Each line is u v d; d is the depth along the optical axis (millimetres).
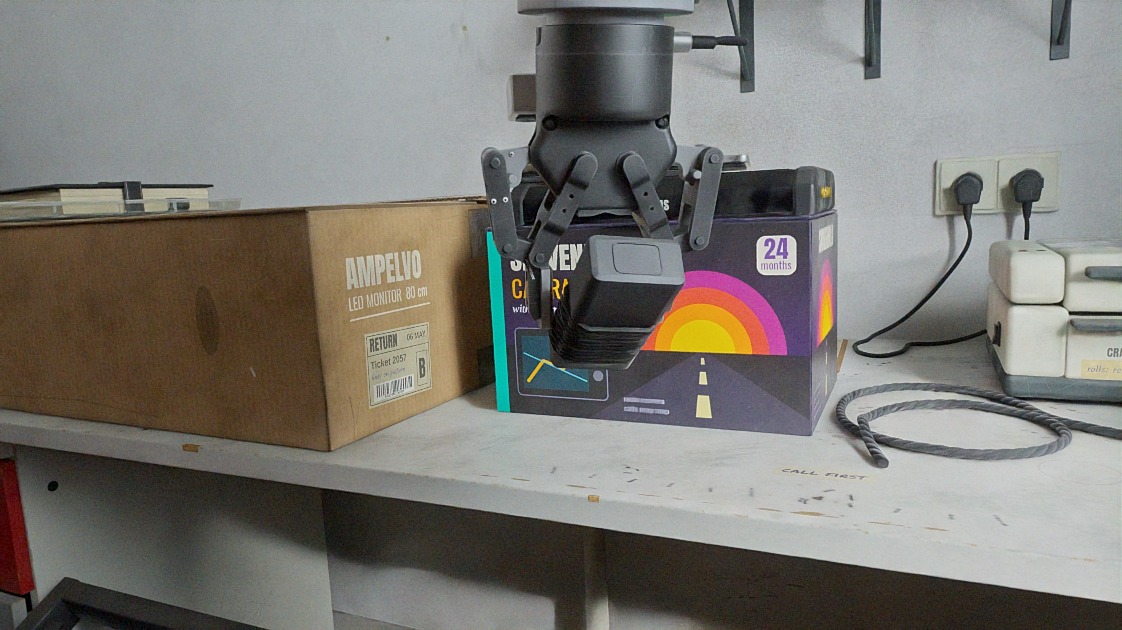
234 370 761
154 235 783
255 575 1389
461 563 1567
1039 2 1019
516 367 820
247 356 750
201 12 1641
